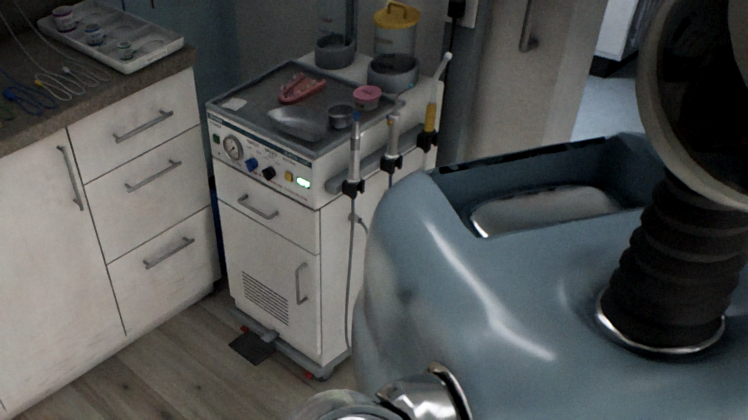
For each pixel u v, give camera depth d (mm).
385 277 633
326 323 2081
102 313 2316
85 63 2002
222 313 2618
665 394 466
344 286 2039
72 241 2094
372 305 683
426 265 580
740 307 502
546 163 684
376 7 2036
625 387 468
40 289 2111
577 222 563
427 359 577
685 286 461
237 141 1867
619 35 3182
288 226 1903
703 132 355
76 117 1868
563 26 1671
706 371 469
